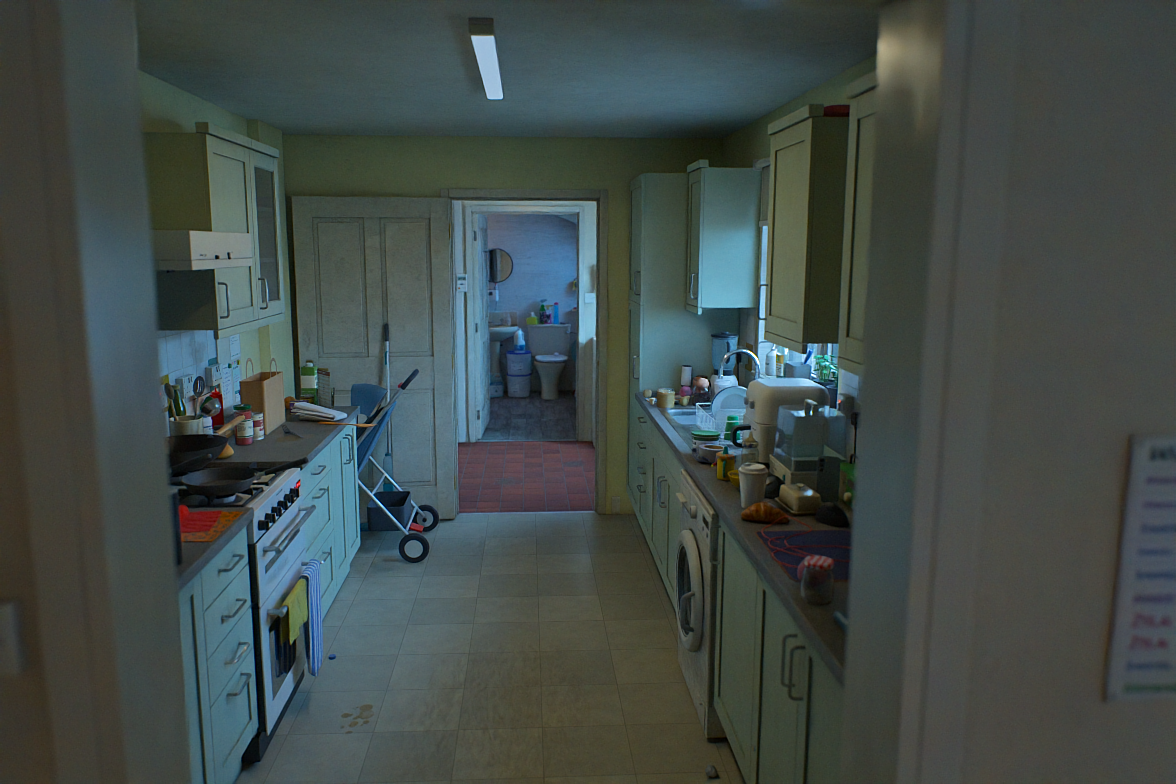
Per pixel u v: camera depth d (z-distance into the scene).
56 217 0.921
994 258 0.986
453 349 5.569
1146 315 1.023
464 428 7.829
